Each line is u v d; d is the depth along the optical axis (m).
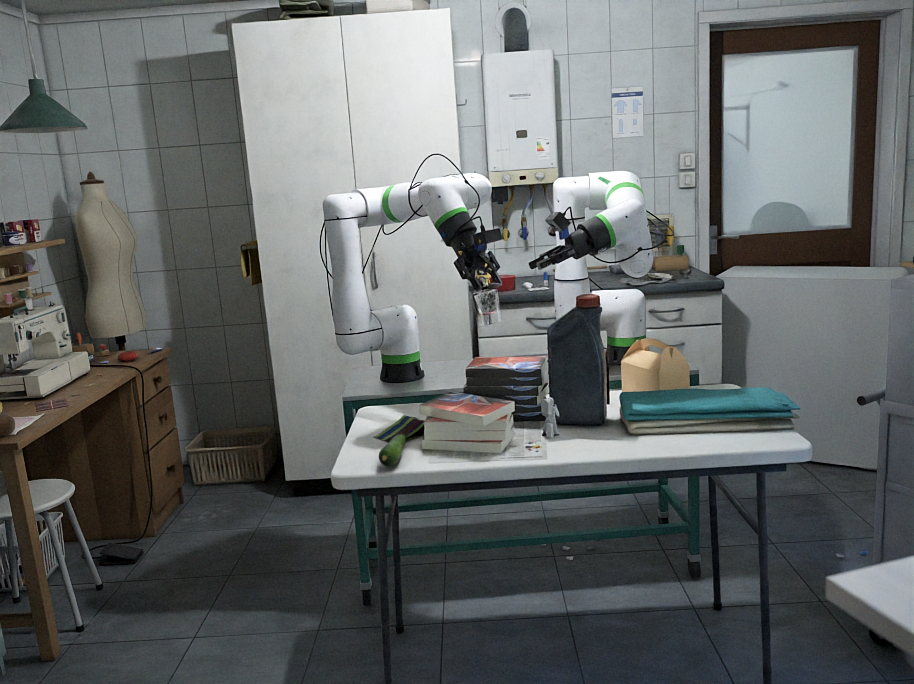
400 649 2.505
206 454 4.205
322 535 3.339
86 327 4.100
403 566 3.031
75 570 3.177
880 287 3.423
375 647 2.524
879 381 3.505
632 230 2.236
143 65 3.856
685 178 3.935
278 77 3.312
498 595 2.781
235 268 4.066
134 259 4.059
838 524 3.130
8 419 2.436
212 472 3.958
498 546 2.744
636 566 2.914
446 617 2.667
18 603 2.948
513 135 3.721
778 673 2.269
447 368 2.880
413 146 3.369
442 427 2.080
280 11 3.801
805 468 3.696
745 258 4.203
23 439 2.410
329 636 2.602
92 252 3.636
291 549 3.232
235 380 4.192
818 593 2.660
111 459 3.357
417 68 3.302
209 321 4.125
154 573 3.108
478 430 2.068
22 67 3.652
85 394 2.891
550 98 3.685
